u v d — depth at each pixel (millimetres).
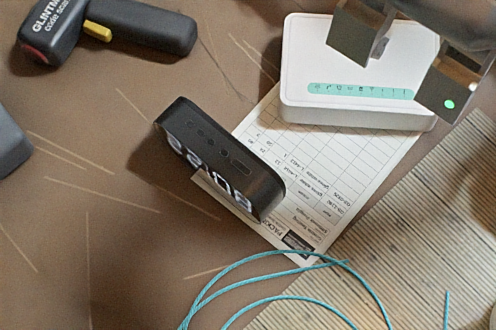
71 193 701
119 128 722
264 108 729
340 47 408
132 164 711
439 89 385
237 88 736
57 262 680
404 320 663
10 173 707
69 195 701
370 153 715
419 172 706
